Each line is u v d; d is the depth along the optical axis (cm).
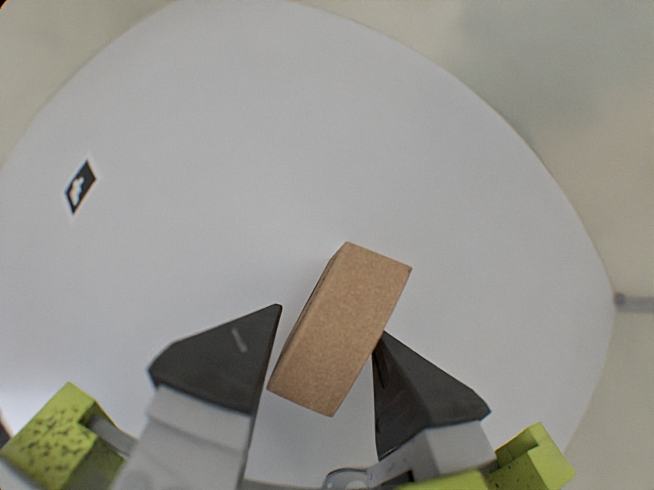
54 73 13.0
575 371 15.9
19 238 11.4
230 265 14.5
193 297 13.8
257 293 14.4
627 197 11.5
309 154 16.4
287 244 15.1
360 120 17.4
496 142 19.2
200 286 14.0
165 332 13.1
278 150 16.2
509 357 15.3
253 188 15.5
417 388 5.4
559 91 11.9
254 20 19.6
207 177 15.3
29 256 11.4
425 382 5.8
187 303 13.7
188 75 17.0
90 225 13.4
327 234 15.5
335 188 16.1
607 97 8.0
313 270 15.0
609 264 18.2
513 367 15.2
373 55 19.6
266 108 16.8
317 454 12.6
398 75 19.2
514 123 19.6
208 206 15.0
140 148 15.1
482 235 16.8
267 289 14.5
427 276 15.7
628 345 13.9
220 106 16.5
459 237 16.5
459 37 15.5
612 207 14.0
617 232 14.8
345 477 11.8
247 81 17.3
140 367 12.2
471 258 16.3
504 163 18.8
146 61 17.2
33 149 13.3
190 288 13.9
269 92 17.2
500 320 15.8
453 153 18.0
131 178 14.6
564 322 16.7
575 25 6.1
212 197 15.1
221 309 13.9
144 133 15.4
